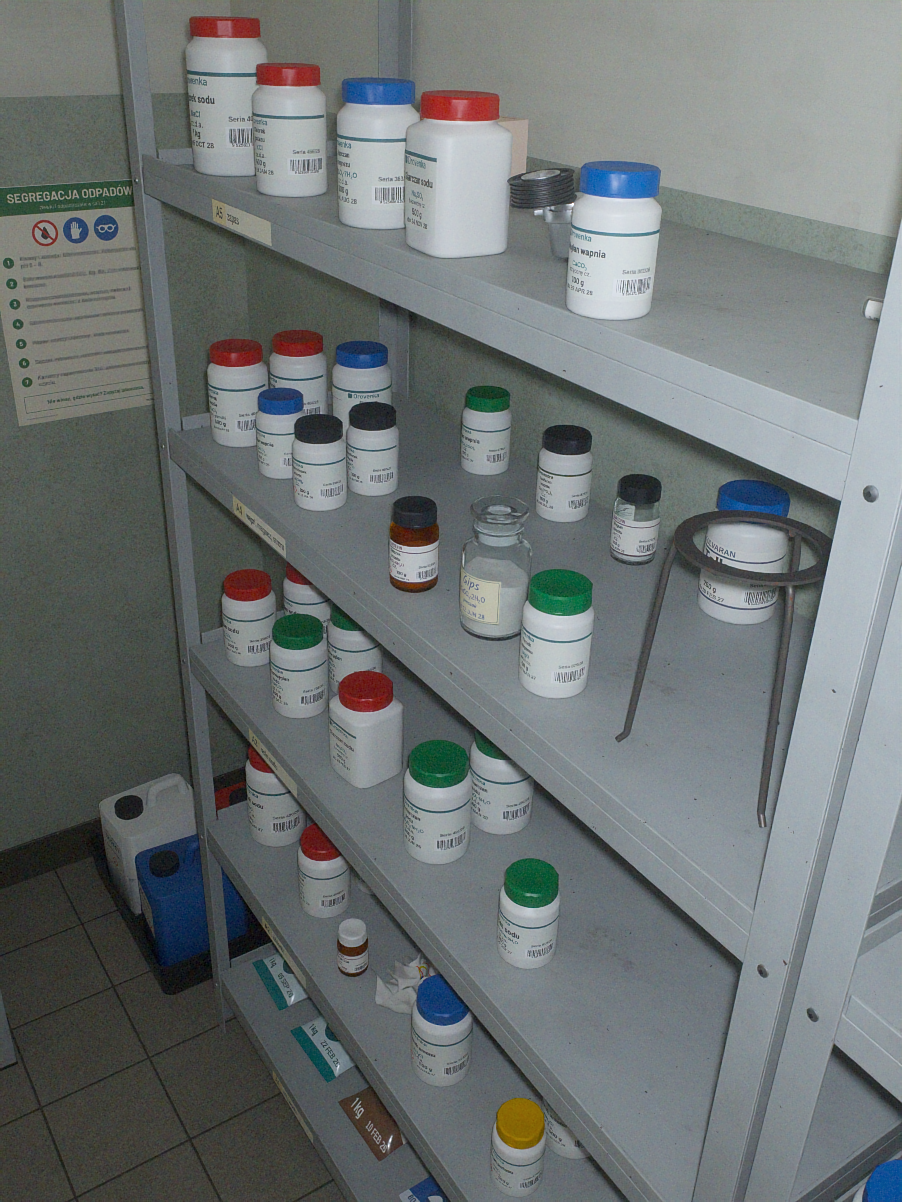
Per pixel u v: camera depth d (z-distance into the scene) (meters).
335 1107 1.885
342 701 1.456
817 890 0.737
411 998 1.583
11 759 2.372
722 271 1.008
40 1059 2.103
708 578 1.173
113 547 2.298
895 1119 1.075
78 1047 2.129
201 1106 2.026
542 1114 1.357
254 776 1.851
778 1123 0.809
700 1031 1.159
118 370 2.148
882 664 0.631
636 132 1.246
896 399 0.581
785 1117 0.800
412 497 1.207
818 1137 1.056
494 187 1.007
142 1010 2.209
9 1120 1.991
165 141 2.022
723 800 0.921
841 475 0.627
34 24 1.832
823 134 1.049
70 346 2.079
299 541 1.287
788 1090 0.790
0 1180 1.892
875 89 0.994
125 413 2.193
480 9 1.418
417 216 1.027
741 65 1.107
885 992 0.750
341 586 1.221
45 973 2.283
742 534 1.126
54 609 2.283
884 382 0.585
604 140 1.291
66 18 1.854
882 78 0.986
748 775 0.951
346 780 1.498
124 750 2.521
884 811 0.655
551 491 1.366
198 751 1.846
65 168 1.948
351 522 1.368
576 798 0.934
